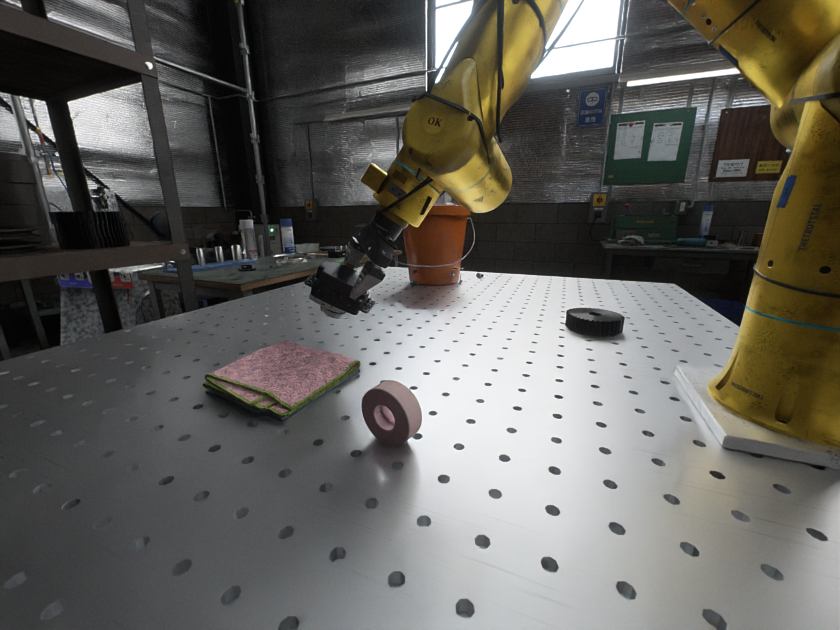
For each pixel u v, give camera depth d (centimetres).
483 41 39.1
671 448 37.2
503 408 45.1
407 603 22.5
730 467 34.3
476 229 382.6
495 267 384.6
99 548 26.1
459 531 27.6
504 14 38.3
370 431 40.4
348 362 53.6
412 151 41.4
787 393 37.2
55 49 77.5
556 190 341.3
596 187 327.0
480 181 47.2
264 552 25.9
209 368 57.1
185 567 25.5
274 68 433.9
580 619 21.5
